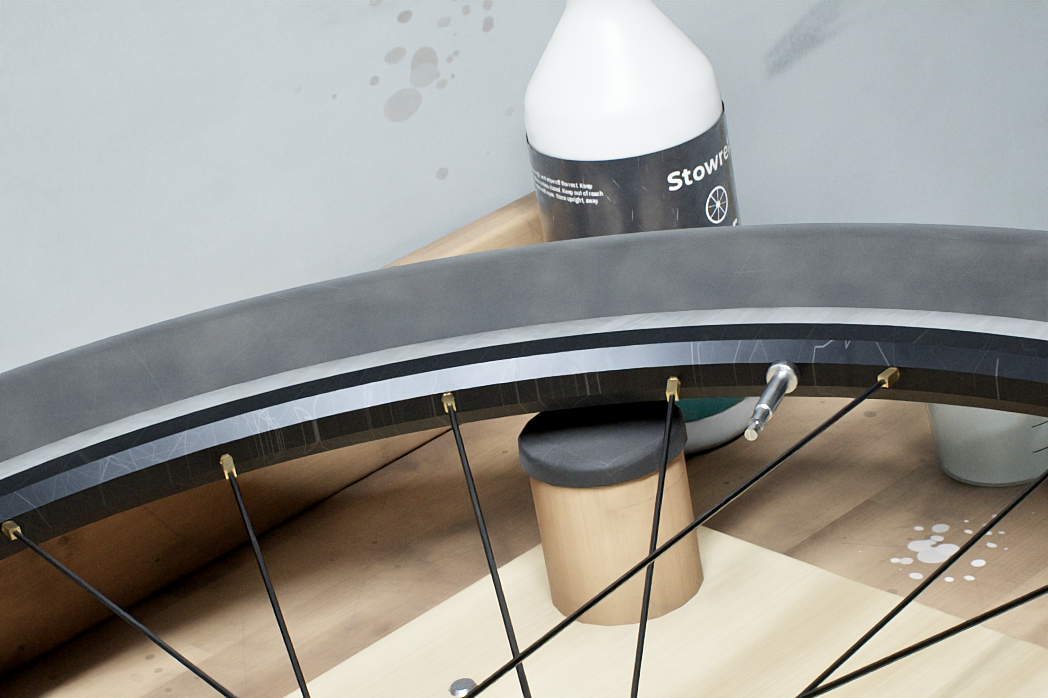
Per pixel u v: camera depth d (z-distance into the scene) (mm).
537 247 982
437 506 1110
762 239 957
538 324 962
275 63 1095
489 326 964
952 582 1000
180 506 1082
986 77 1374
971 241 929
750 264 952
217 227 1093
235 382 959
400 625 1035
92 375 956
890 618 815
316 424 944
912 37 1333
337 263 1135
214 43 1074
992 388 895
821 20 1290
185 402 951
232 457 941
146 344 965
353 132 1127
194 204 1084
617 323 951
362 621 1042
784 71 1281
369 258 1146
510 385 945
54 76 1031
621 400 947
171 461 934
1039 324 900
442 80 1151
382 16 1124
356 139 1128
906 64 1334
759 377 929
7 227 1032
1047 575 994
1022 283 911
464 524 1094
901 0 1322
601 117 1053
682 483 976
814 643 950
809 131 1300
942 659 929
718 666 947
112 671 1039
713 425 1107
